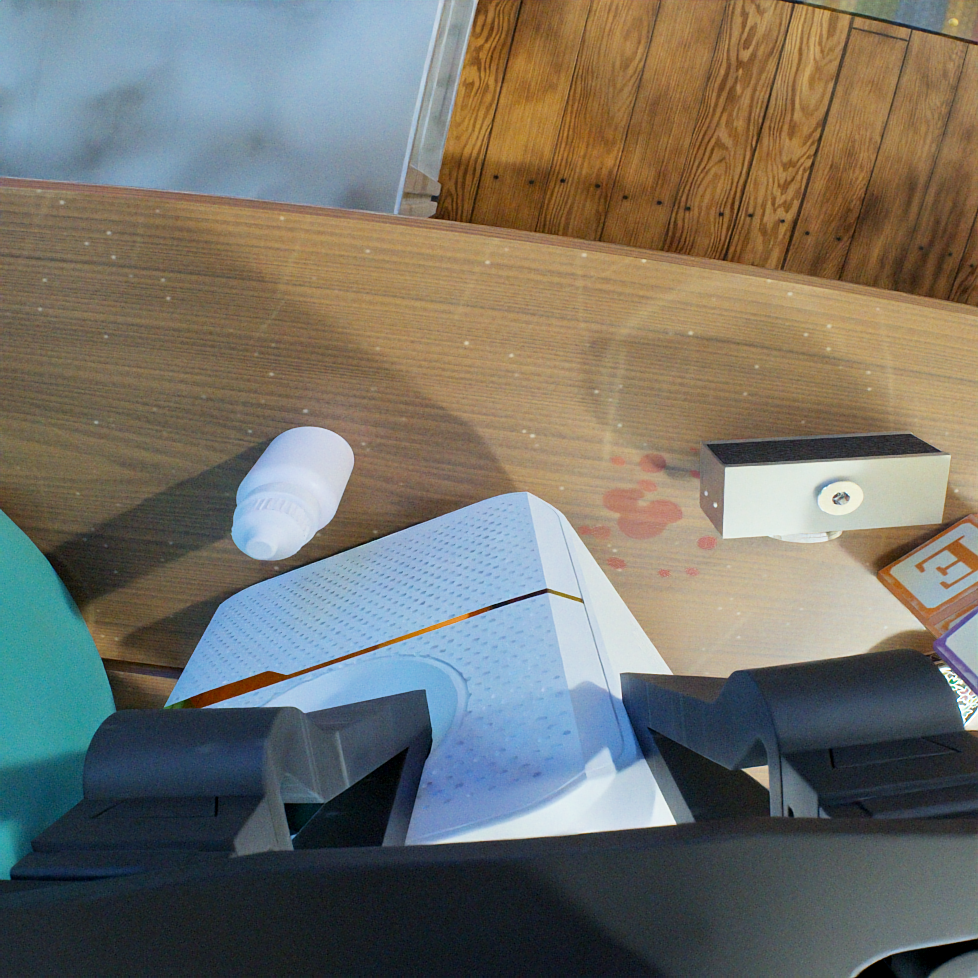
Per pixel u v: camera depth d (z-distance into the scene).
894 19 0.878
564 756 0.142
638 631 0.262
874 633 0.314
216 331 0.258
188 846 0.076
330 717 0.127
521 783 0.139
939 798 0.073
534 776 0.140
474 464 0.279
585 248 0.253
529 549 0.227
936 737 0.087
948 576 0.274
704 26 0.883
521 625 0.190
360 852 0.051
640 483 0.284
